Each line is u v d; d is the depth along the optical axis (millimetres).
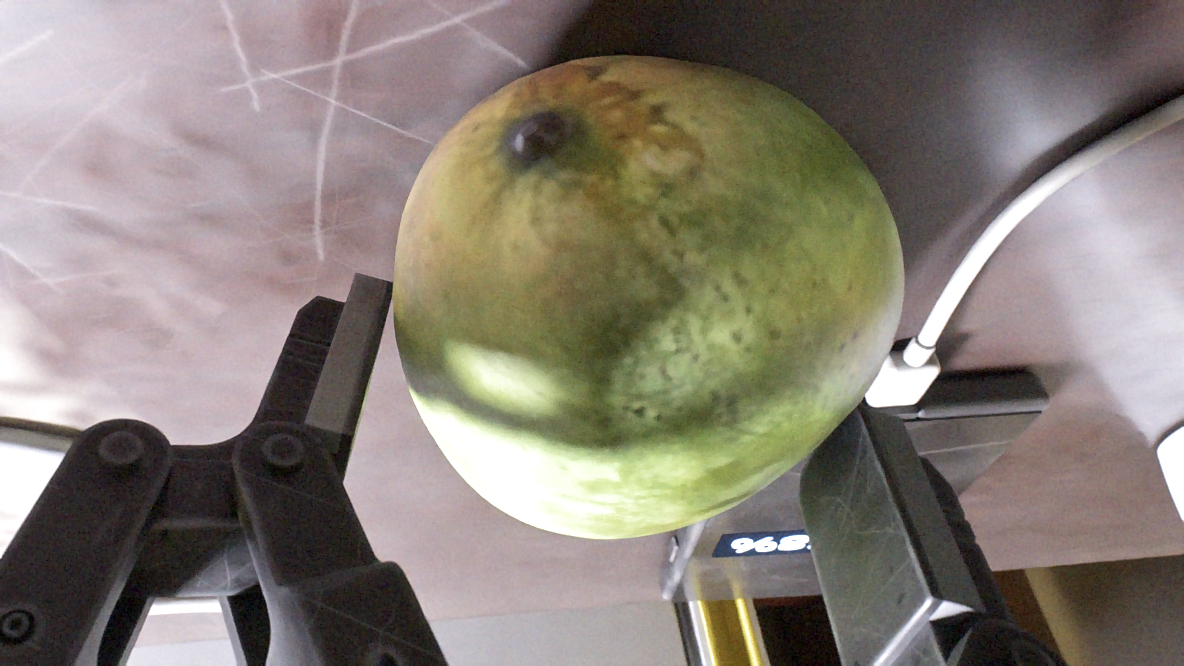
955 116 157
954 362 225
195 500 111
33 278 191
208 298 198
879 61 147
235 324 207
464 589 365
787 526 282
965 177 170
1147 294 202
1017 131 160
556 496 130
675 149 101
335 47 143
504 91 117
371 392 233
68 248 183
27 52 143
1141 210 178
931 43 144
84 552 97
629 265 100
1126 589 1538
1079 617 1495
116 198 171
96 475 105
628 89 107
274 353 217
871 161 166
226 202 173
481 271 108
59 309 201
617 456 116
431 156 125
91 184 168
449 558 335
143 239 181
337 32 141
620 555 335
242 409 239
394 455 263
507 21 140
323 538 104
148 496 104
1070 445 264
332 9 137
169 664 545
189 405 237
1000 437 234
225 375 225
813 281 105
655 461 117
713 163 101
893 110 156
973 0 138
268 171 166
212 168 165
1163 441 261
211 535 110
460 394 123
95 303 199
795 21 140
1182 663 1472
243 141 160
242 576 115
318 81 149
